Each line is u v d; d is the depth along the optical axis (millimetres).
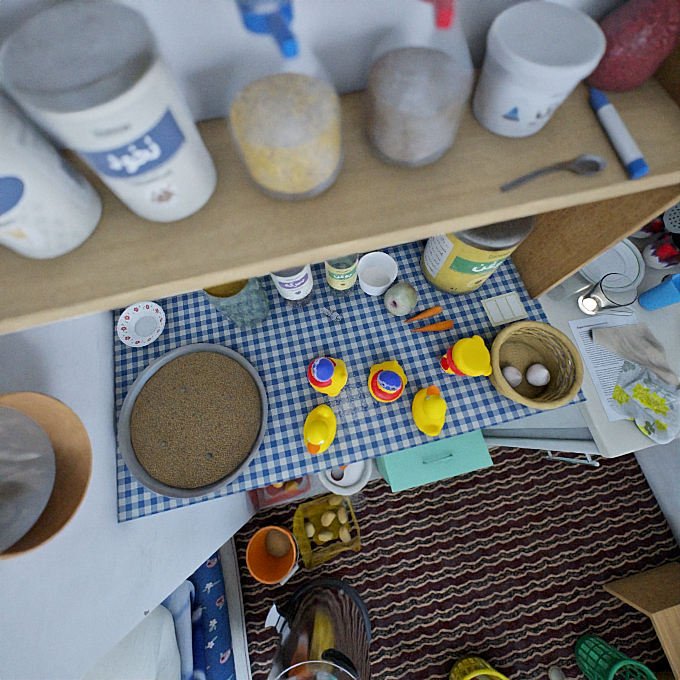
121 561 558
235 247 308
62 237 295
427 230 318
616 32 323
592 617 1241
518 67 279
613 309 766
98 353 629
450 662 1208
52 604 420
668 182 342
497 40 284
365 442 606
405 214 316
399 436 609
